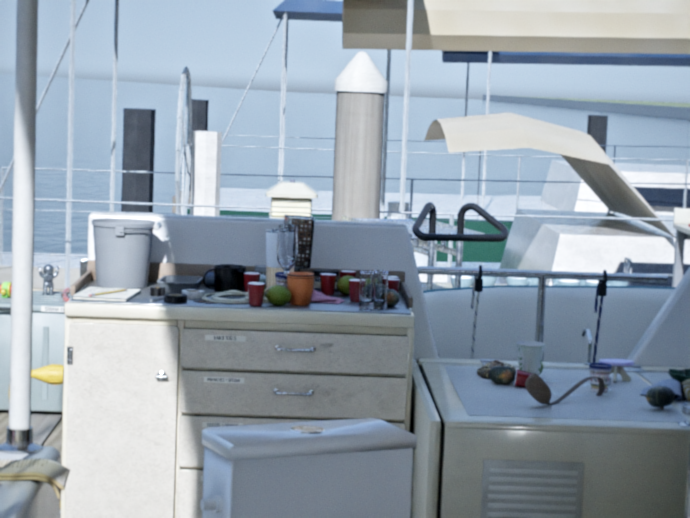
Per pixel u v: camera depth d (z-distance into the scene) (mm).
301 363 4495
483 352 5495
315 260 4975
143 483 4520
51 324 7095
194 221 4953
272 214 7274
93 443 4504
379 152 7648
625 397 4468
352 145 7590
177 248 4960
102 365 4481
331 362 4497
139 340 4477
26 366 2927
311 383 4502
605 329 5499
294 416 4528
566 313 5493
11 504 2580
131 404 4495
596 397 4451
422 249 6291
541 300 5029
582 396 4457
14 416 2932
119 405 4495
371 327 4506
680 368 4990
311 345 4490
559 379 4708
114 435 4503
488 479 4088
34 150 2894
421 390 4465
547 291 5504
